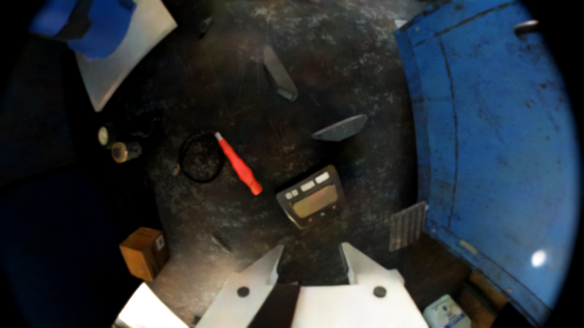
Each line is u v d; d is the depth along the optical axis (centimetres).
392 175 33.9
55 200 17.0
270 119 29.4
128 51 20.9
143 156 29.6
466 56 11.5
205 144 29.9
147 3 17.8
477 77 11.4
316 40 25.1
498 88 9.1
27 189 10.4
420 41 17.8
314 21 23.8
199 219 34.6
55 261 13.5
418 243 41.4
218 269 39.2
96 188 29.1
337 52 25.9
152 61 23.9
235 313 5.2
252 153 31.0
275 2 22.2
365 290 5.6
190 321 48.1
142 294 118.7
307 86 27.9
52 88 14.9
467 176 18.2
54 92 15.8
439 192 25.9
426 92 22.0
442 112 20.2
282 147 31.0
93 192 27.9
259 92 27.8
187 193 32.6
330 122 30.0
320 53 26.0
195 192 32.7
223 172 31.8
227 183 32.5
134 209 33.1
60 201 18.2
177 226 34.9
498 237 12.7
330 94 28.4
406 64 23.5
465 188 19.0
